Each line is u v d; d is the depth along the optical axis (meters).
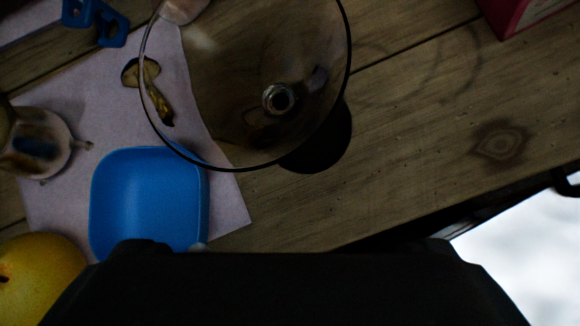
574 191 0.454
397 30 0.400
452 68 0.385
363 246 1.266
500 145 0.369
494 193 1.199
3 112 0.425
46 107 0.481
